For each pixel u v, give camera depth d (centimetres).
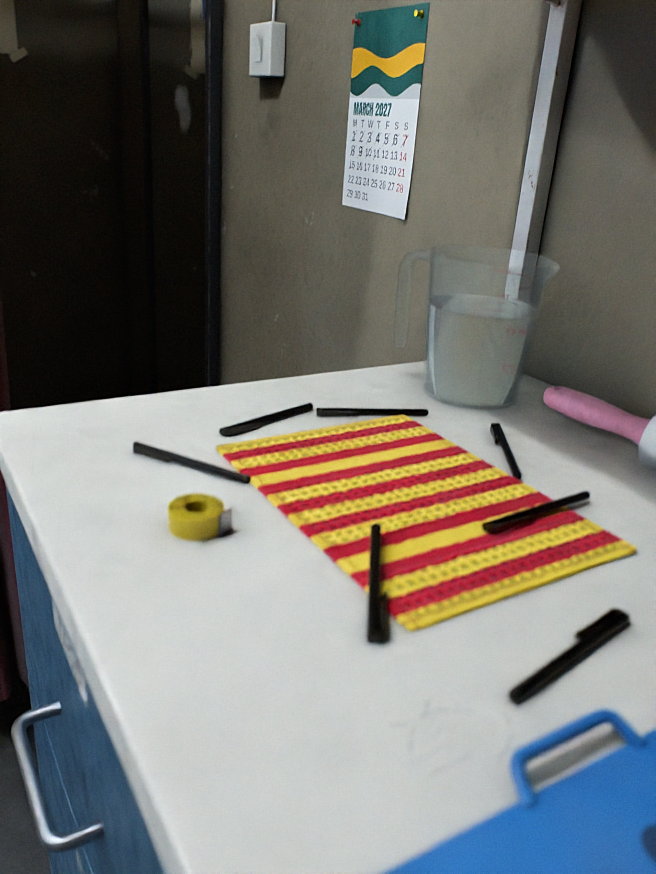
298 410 69.8
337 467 59.1
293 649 38.8
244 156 141.9
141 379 222.7
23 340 212.2
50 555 45.5
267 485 55.4
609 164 73.4
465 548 48.9
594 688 37.6
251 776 31.2
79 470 56.2
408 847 28.6
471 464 61.4
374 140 105.5
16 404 217.9
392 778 31.6
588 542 50.8
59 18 187.7
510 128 83.7
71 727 53.4
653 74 68.1
